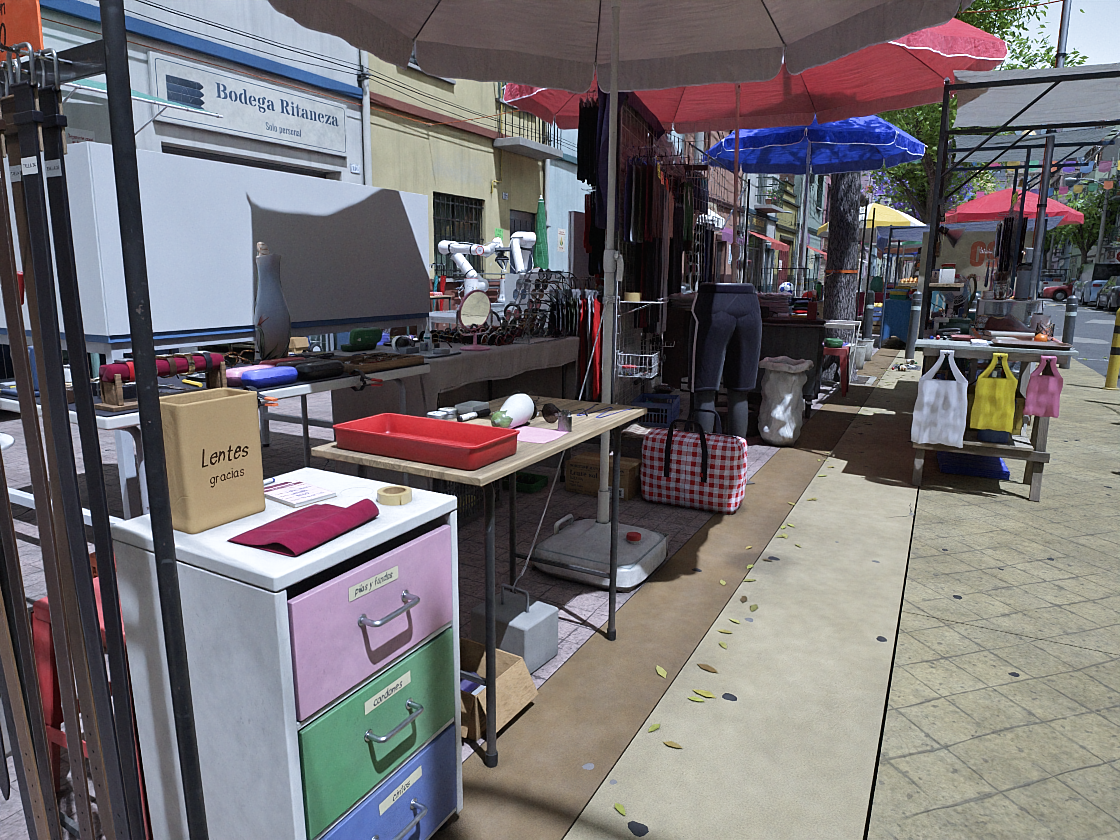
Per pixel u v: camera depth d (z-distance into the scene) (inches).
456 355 109.37
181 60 253.63
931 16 94.30
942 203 143.95
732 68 123.90
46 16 215.69
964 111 165.73
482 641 78.39
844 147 280.93
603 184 147.59
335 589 40.40
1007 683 75.22
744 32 119.69
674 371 196.40
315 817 40.82
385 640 44.76
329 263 120.38
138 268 28.58
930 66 181.05
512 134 425.06
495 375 118.68
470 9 116.46
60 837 38.54
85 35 226.24
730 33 120.35
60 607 32.17
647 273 161.83
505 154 445.19
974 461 160.51
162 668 43.43
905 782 60.26
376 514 45.03
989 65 150.34
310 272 116.83
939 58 169.19
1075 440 191.27
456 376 108.79
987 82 136.63
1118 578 102.05
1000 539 117.47
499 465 56.02
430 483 108.42
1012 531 121.26
